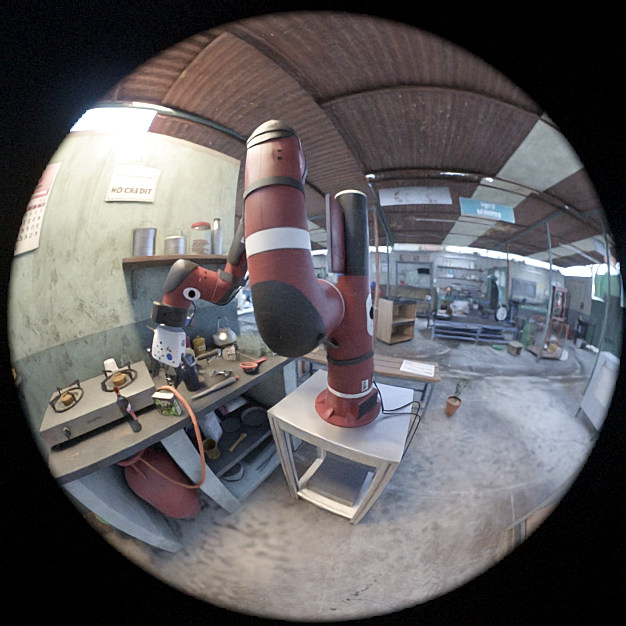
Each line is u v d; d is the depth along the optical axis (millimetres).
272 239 219
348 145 1184
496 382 1334
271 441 1053
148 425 295
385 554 213
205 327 970
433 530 259
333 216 297
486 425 844
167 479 339
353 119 790
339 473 647
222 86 272
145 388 355
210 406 469
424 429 1074
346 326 416
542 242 1427
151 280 635
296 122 783
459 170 1128
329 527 442
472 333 2776
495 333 2640
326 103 593
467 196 1595
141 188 428
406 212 2803
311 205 2603
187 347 760
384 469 295
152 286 645
